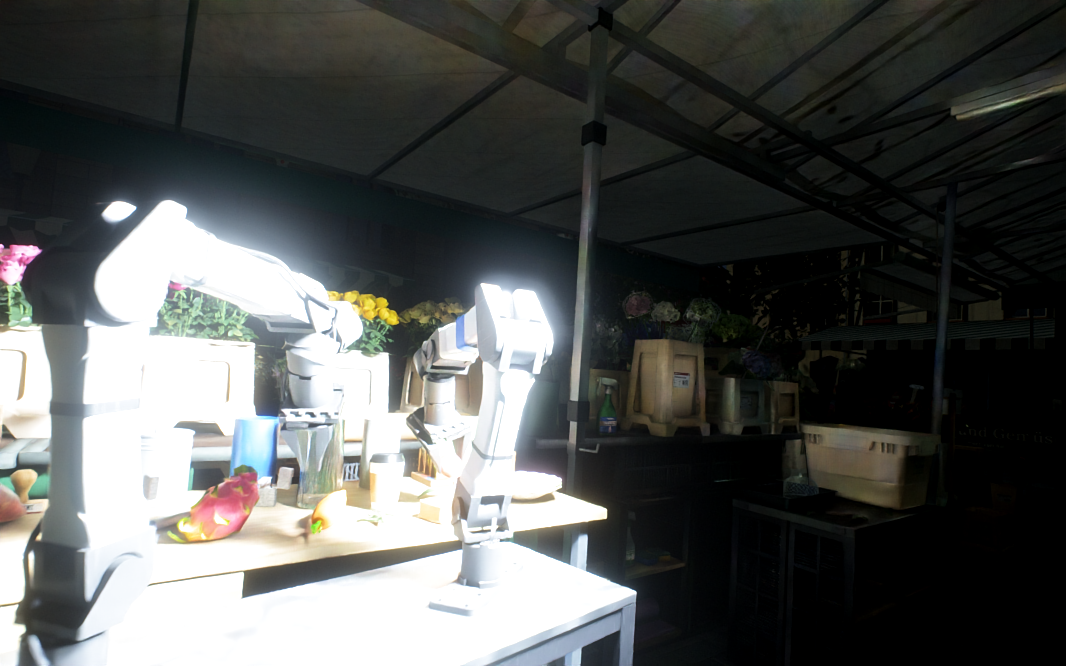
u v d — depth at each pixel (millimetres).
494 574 794
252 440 1073
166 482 984
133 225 490
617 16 2135
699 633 2371
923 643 2314
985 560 3411
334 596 751
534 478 1284
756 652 2077
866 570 2144
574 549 1166
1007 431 9886
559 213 4537
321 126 3096
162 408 971
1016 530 3645
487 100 2670
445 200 4307
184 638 617
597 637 771
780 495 2313
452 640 649
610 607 788
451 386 1014
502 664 647
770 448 2890
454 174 3749
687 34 2256
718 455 2624
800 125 2909
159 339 962
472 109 2778
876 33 2376
